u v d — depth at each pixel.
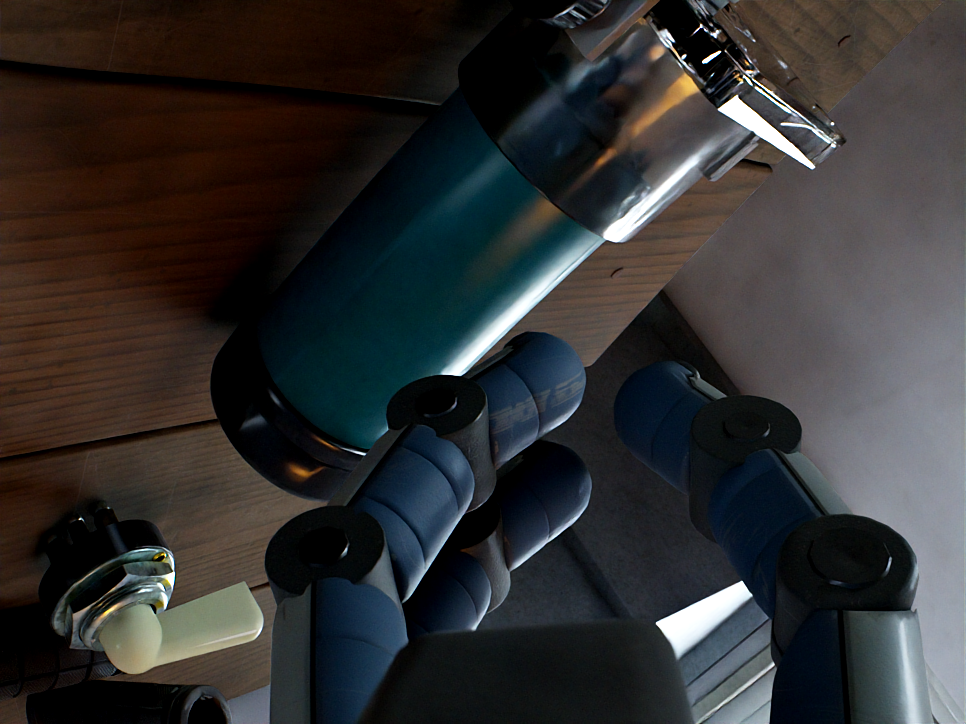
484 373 0.174
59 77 0.209
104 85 0.221
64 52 0.204
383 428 0.336
